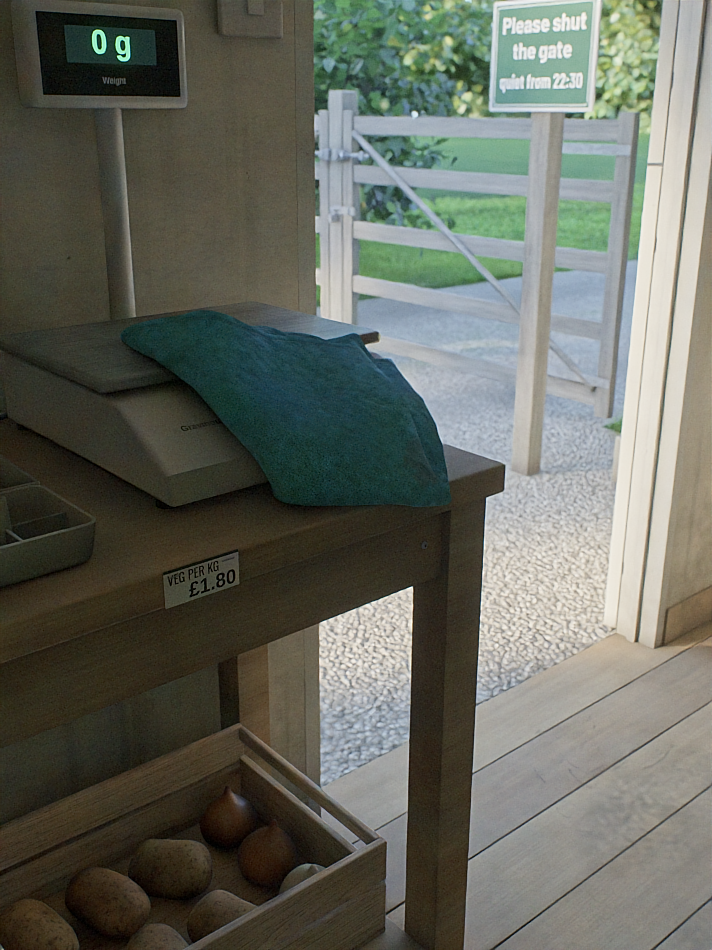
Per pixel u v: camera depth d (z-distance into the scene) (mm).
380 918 1159
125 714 1330
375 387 924
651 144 1960
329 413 878
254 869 1199
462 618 1013
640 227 9866
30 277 1094
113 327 1052
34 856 1188
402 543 940
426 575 975
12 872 1166
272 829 1221
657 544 2165
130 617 731
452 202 12658
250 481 873
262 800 1322
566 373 3744
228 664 1361
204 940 992
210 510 853
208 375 858
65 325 1135
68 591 709
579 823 1685
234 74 1192
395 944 1155
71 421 934
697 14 1832
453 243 4033
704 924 1477
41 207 1082
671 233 1967
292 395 881
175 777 1287
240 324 911
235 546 783
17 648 677
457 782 1081
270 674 1484
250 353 894
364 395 911
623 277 3499
